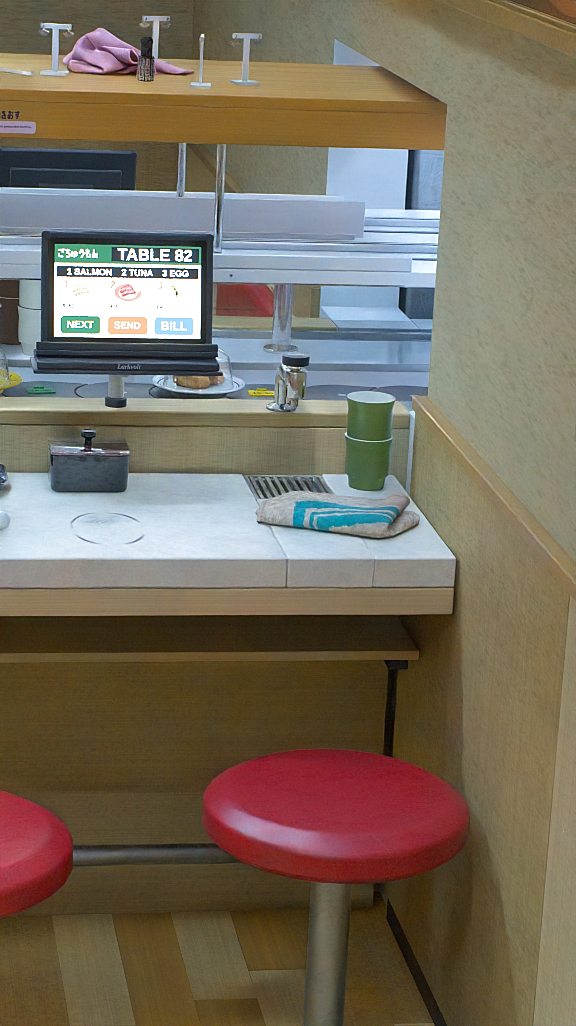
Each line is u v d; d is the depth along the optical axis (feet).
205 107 12.645
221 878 13.241
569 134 10.032
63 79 12.954
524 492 10.692
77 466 12.236
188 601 11.424
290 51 16.551
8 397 12.791
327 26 15.242
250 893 13.293
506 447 10.992
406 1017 12.254
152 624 12.522
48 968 12.562
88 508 12.043
